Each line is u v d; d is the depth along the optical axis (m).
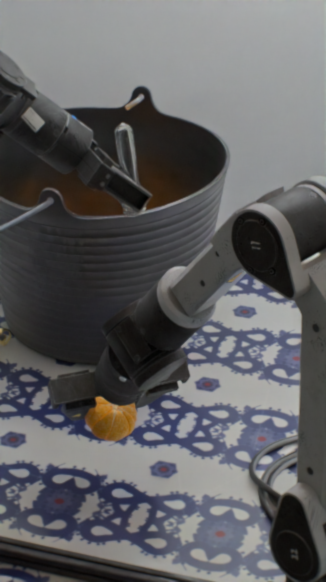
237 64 2.102
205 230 1.871
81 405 1.586
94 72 2.173
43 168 2.047
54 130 1.636
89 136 1.665
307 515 1.323
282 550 1.361
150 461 1.731
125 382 1.506
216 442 1.765
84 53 2.164
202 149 1.996
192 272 1.357
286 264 1.238
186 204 1.799
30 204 2.046
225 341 1.962
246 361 1.921
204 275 1.347
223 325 1.997
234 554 1.587
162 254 1.822
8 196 2.009
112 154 2.068
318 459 1.318
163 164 2.049
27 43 2.184
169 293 1.389
